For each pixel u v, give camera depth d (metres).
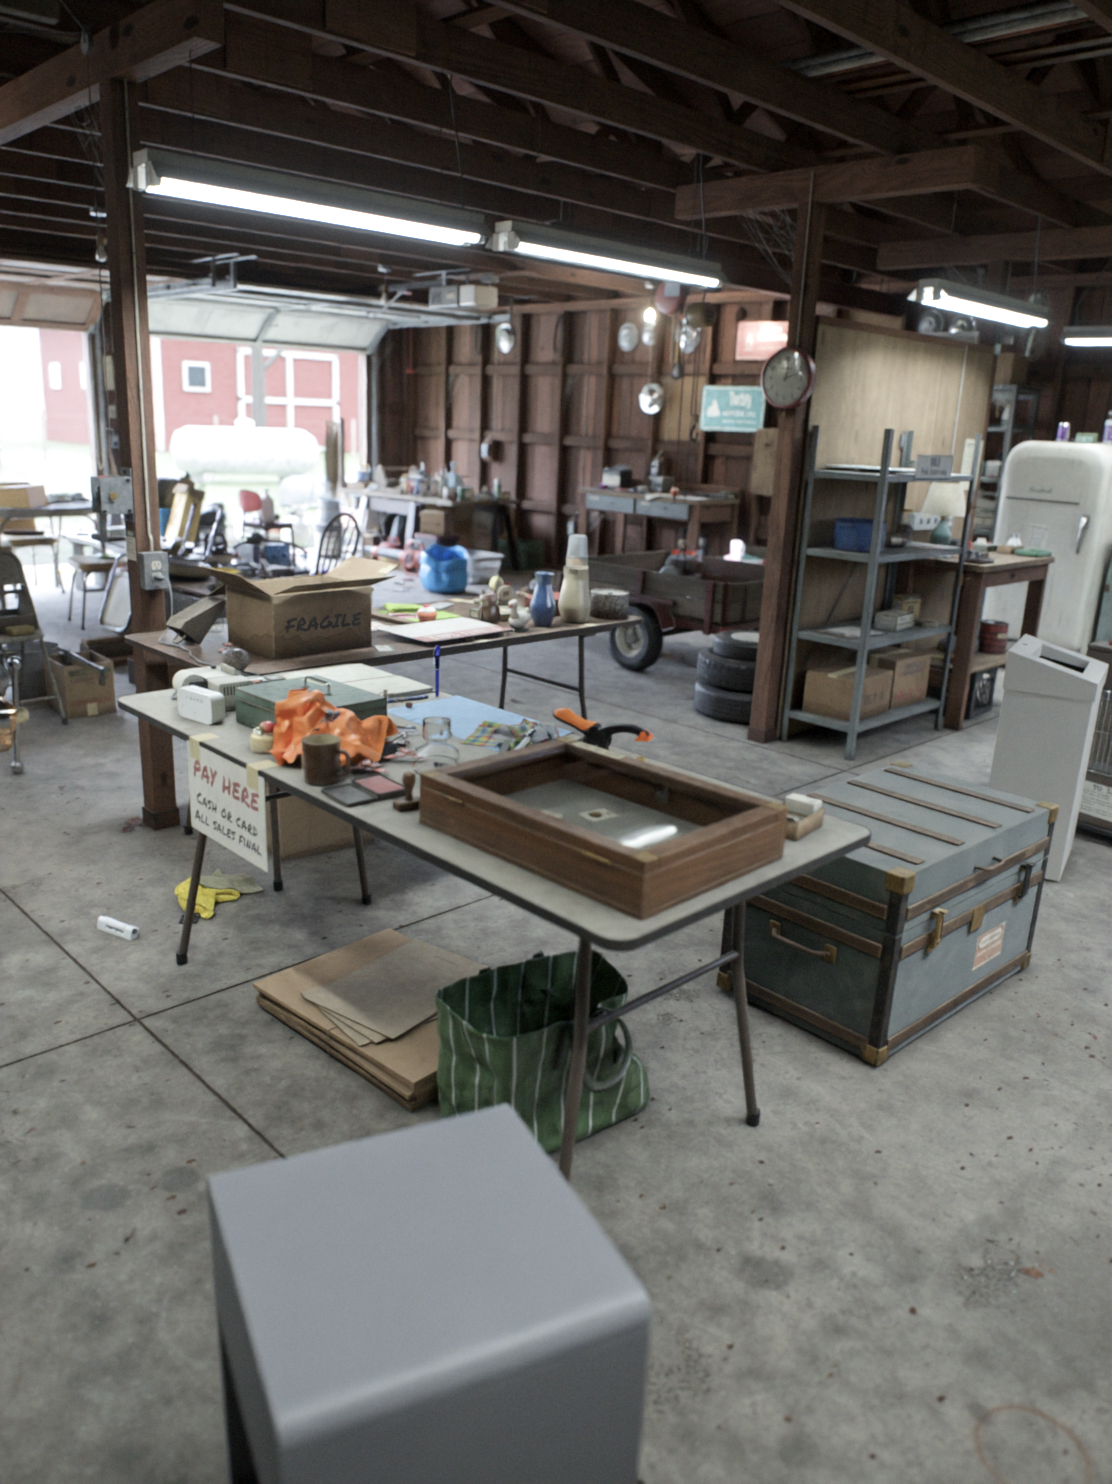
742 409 9.253
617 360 10.267
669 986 2.114
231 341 10.761
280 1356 1.060
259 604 3.402
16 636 4.950
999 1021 2.894
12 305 9.154
